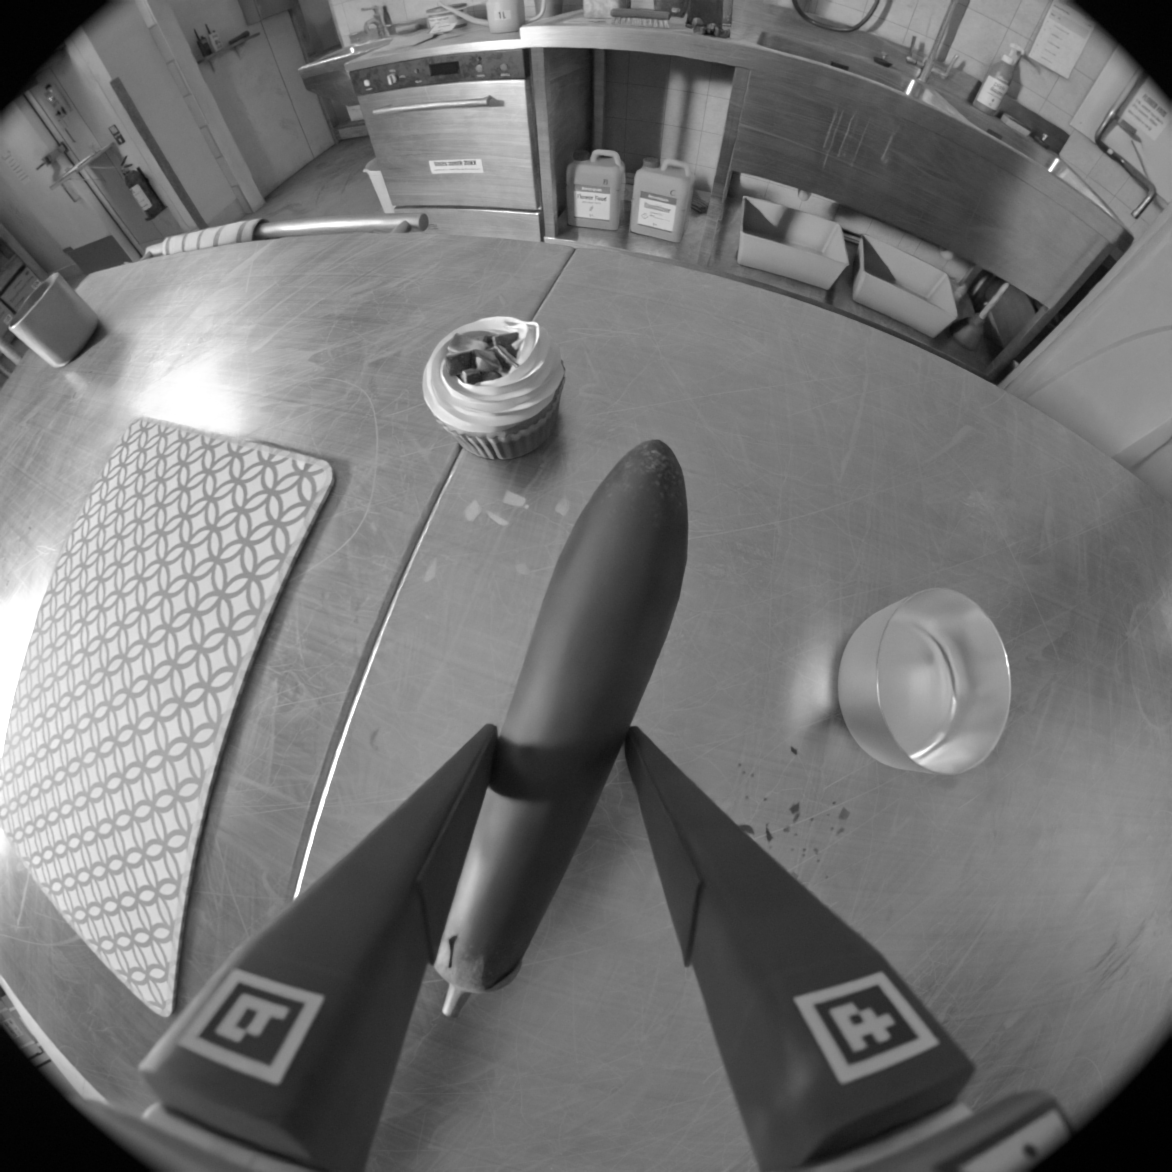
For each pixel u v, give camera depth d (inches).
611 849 6.20
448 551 7.78
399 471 8.33
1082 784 6.00
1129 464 23.11
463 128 38.00
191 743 6.37
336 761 6.57
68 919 4.59
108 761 6.08
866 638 6.27
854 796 6.36
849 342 9.67
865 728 5.94
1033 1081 3.46
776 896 2.30
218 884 5.63
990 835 5.90
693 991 5.34
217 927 5.32
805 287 48.52
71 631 6.98
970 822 6.03
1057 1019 4.03
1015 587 7.54
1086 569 7.68
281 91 61.93
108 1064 3.35
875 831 6.13
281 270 11.06
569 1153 4.07
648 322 9.66
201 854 5.80
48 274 78.52
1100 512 8.25
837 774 6.50
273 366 9.49
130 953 4.65
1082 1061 3.30
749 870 2.63
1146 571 7.66
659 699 6.97
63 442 9.20
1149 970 3.80
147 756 6.21
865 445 8.60
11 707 6.17
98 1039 3.58
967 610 6.14
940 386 9.33
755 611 7.43
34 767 5.75
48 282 8.77
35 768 5.75
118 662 6.80
